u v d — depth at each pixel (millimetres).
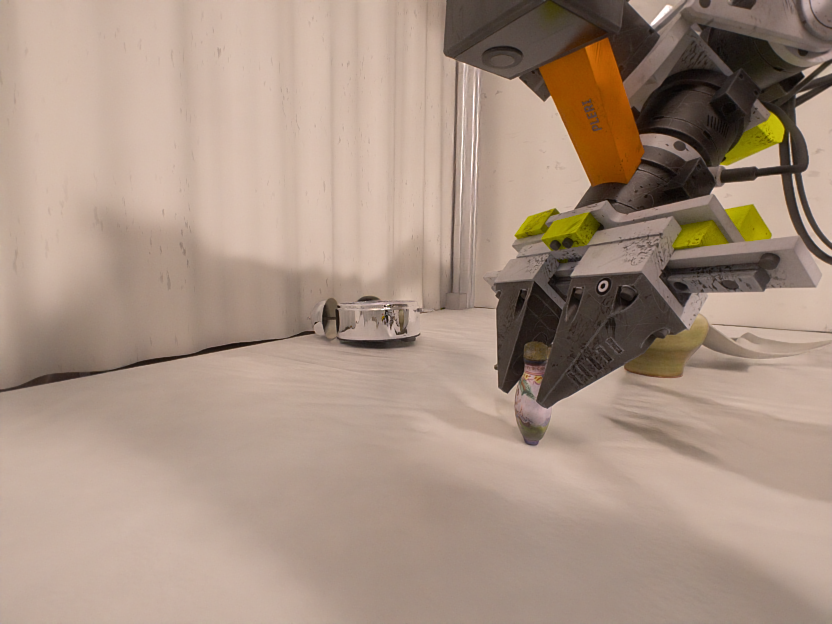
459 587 121
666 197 211
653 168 216
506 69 203
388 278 722
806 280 137
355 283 655
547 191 857
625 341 181
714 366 406
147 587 117
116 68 347
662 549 138
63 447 204
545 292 237
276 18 479
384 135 675
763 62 235
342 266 635
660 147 219
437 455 206
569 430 241
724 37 249
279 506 160
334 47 578
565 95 203
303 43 533
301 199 555
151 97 372
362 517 154
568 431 239
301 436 226
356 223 648
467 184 893
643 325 177
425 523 151
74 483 171
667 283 173
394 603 114
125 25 350
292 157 527
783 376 370
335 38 578
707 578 124
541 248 249
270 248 500
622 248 186
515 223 895
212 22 428
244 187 472
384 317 457
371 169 672
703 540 142
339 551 135
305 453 206
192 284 422
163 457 197
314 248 570
